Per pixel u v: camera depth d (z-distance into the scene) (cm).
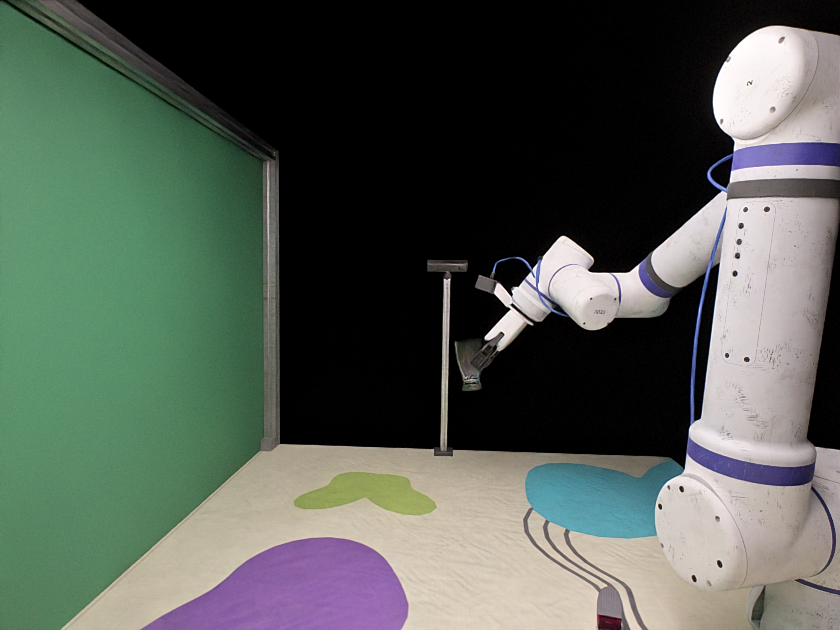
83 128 88.7
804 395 72.4
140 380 106.6
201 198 130.8
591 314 114.9
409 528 122.7
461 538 118.4
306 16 183.9
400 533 120.2
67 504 86.8
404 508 133.3
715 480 76.1
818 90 65.3
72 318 87.0
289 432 195.0
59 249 83.8
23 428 77.5
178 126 119.2
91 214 91.1
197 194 128.7
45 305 81.2
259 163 169.4
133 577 101.0
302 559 108.4
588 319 115.4
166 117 114.1
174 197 118.1
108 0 110.8
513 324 131.3
